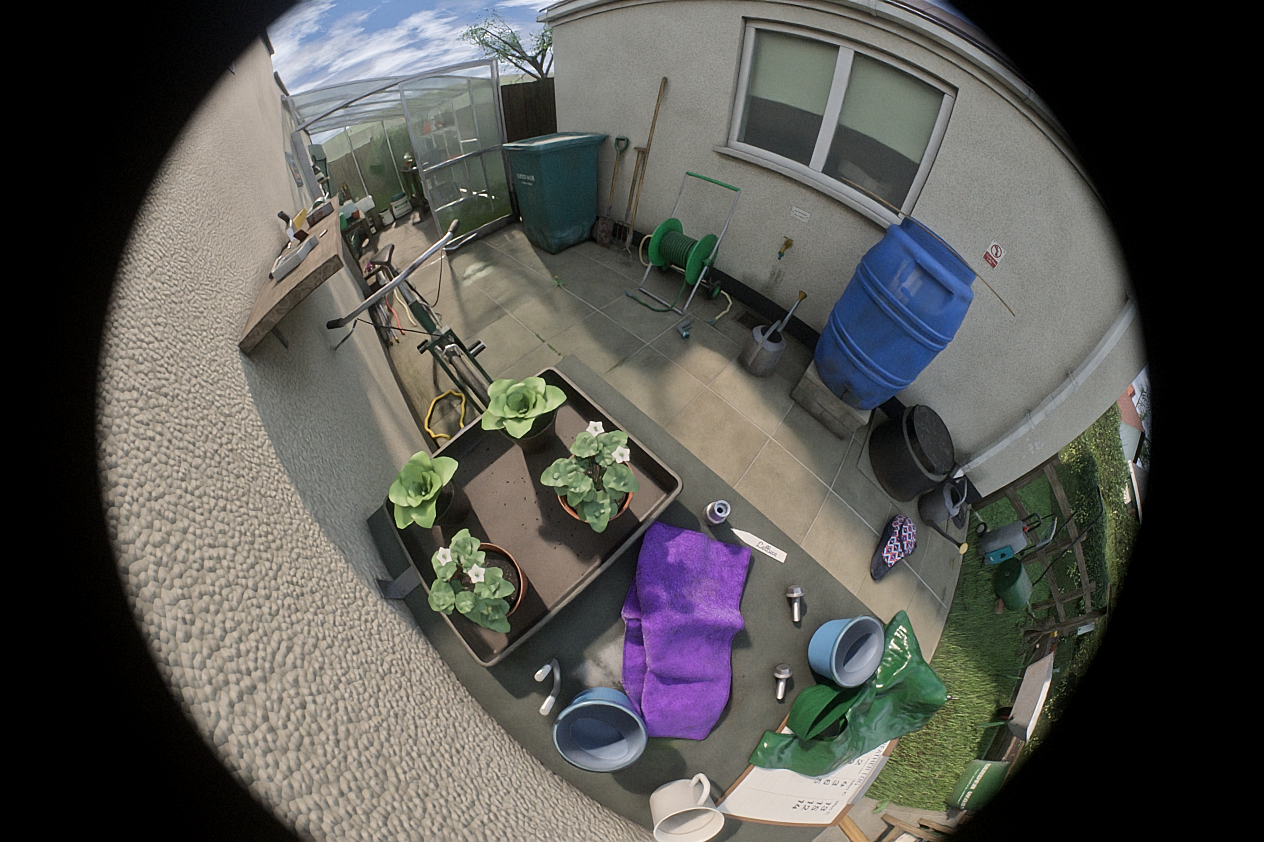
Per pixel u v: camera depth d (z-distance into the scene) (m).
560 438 0.452
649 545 0.357
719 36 0.672
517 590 0.281
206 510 0.068
